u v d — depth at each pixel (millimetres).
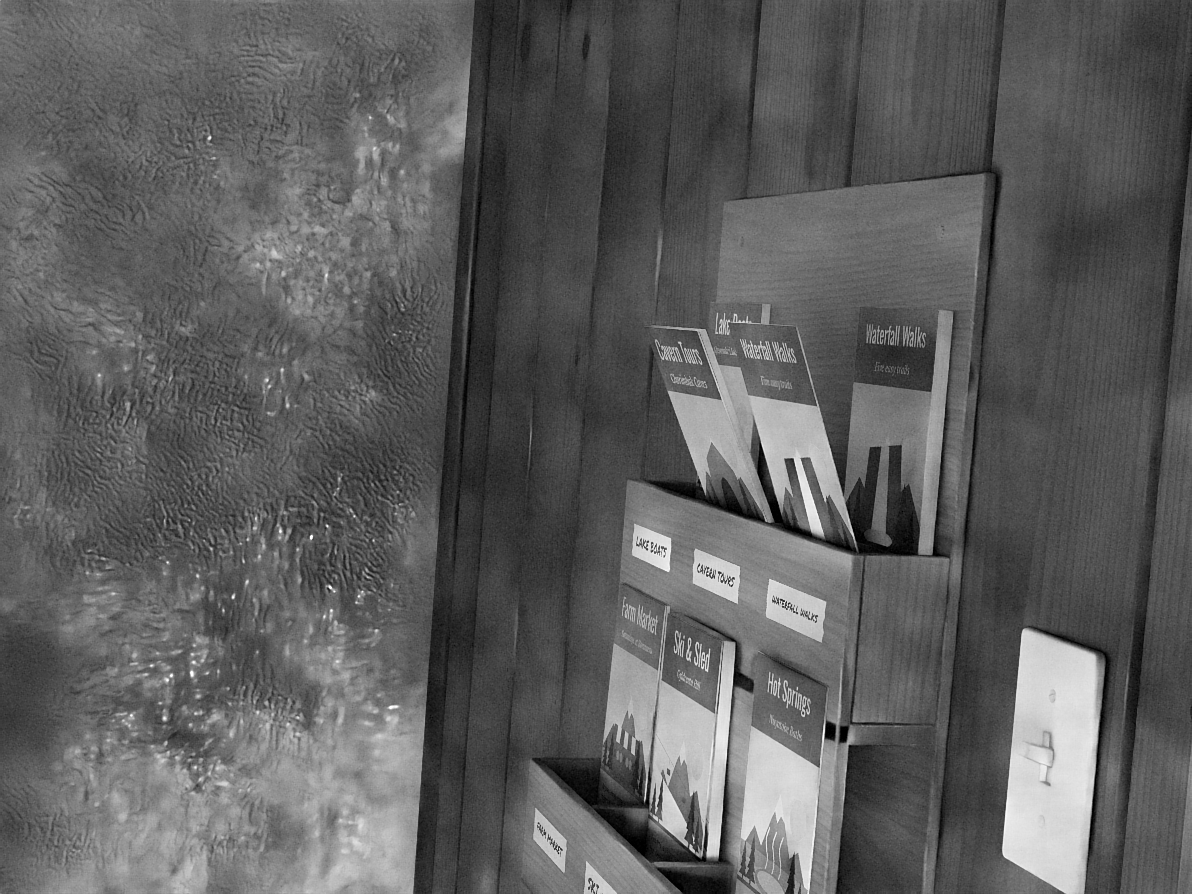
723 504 1182
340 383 2115
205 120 2050
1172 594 817
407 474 2145
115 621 2067
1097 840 863
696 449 1189
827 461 992
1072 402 903
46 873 2070
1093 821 867
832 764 986
